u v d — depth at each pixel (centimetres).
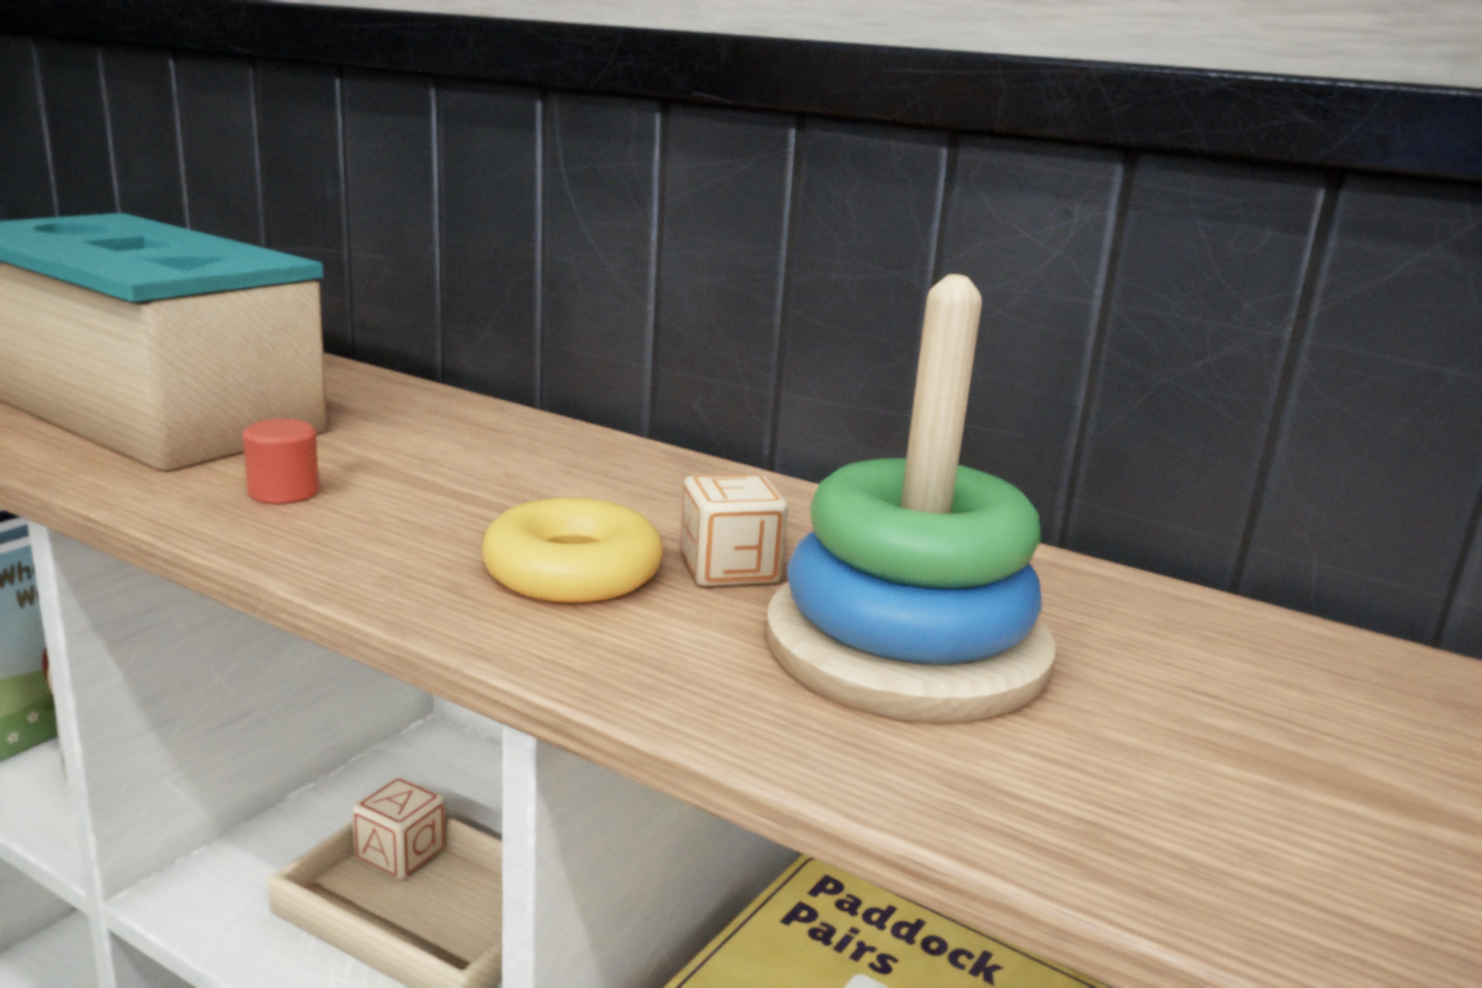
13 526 89.5
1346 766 47.7
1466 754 49.2
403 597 55.6
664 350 80.0
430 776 91.3
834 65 66.4
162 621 74.4
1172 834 42.5
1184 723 49.9
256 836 83.2
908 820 42.1
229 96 95.3
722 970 62.0
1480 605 58.7
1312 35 55.8
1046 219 64.5
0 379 76.6
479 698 50.0
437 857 81.6
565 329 83.8
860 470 52.8
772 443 77.8
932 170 67.1
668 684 49.8
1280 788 45.8
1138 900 39.0
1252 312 60.5
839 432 74.8
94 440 71.5
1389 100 53.4
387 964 71.4
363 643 53.0
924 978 62.6
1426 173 53.5
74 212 110.2
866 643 48.7
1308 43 55.9
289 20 86.9
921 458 50.0
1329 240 57.8
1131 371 64.4
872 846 41.4
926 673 48.6
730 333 77.0
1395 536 59.8
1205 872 40.6
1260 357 60.9
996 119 62.6
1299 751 48.5
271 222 96.8
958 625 47.8
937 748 46.7
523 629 53.5
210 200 99.9
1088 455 66.9
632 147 76.9
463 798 89.0
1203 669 54.6
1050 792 44.4
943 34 64.6
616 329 81.5
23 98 109.4
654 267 78.7
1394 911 39.4
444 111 84.1
